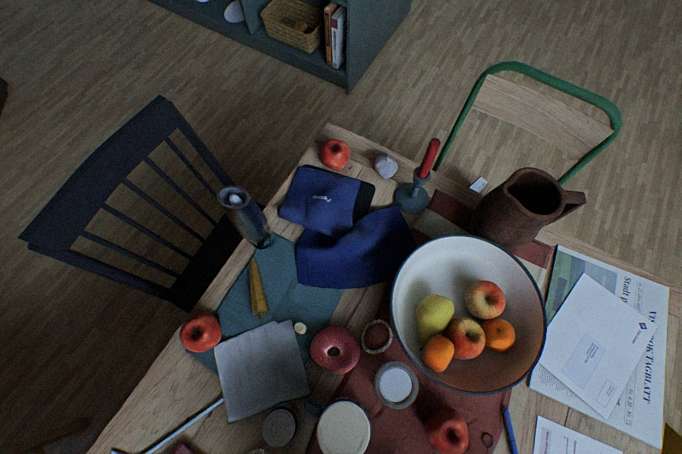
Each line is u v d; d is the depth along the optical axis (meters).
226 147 1.667
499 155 1.682
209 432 0.560
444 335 0.585
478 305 0.581
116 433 0.557
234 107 1.766
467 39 2.003
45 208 0.562
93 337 1.310
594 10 2.119
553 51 1.976
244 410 0.566
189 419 0.567
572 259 0.686
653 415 0.580
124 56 1.890
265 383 0.586
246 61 1.897
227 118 1.737
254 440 0.557
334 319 0.636
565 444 0.563
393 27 1.957
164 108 0.670
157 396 0.579
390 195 0.741
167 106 0.674
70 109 1.737
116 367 1.270
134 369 1.268
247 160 1.640
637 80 1.895
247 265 0.672
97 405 1.221
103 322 1.332
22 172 1.588
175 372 0.594
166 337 1.315
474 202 0.739
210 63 1.885
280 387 0.581
